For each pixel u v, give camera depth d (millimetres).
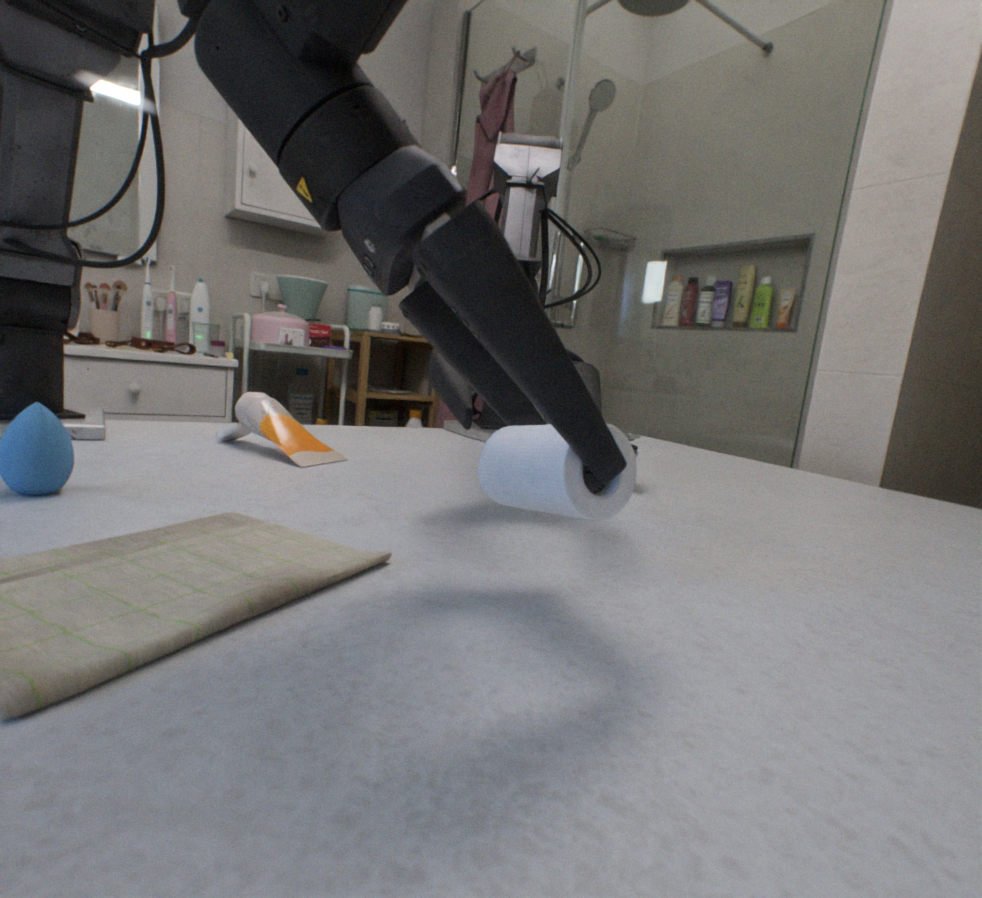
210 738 176
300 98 230
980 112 878
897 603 362
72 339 1460
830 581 390
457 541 390
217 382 1550
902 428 939
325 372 2138
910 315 896
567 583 335
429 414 2050
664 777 181
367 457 648
